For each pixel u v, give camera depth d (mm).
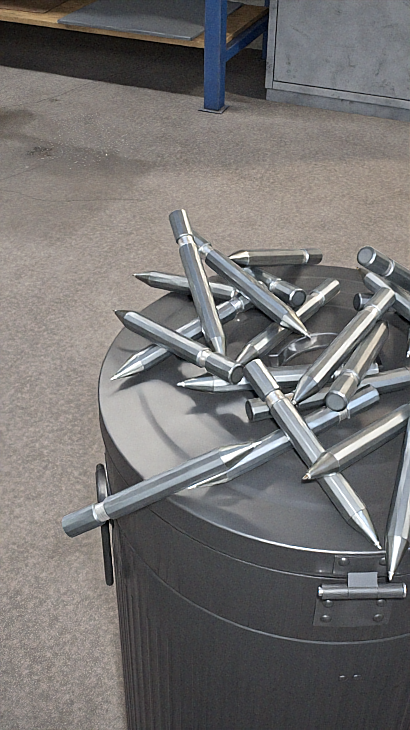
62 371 1479
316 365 509
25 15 2653
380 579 464
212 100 2474
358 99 2457
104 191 2056
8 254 1805
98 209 1978
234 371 501
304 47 2433
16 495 1239
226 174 2143
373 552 447
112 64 2833
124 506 475
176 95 2601
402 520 444
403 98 2405
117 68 2800
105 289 1697
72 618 1069
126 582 594
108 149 2261
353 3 2313
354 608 475
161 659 588
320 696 533
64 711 968
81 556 1149
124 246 1839
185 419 520
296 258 668
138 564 553
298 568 458
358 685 527
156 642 582
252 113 2486
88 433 1350
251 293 568
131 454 504
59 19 2591
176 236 589
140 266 1771
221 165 2187
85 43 3018
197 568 497
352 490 456
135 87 2654
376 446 471
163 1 2785
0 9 2705
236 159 2218
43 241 1852
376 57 2370
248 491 476
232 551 467
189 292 634
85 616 1072
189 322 570
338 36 2378
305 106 2538
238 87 2666
